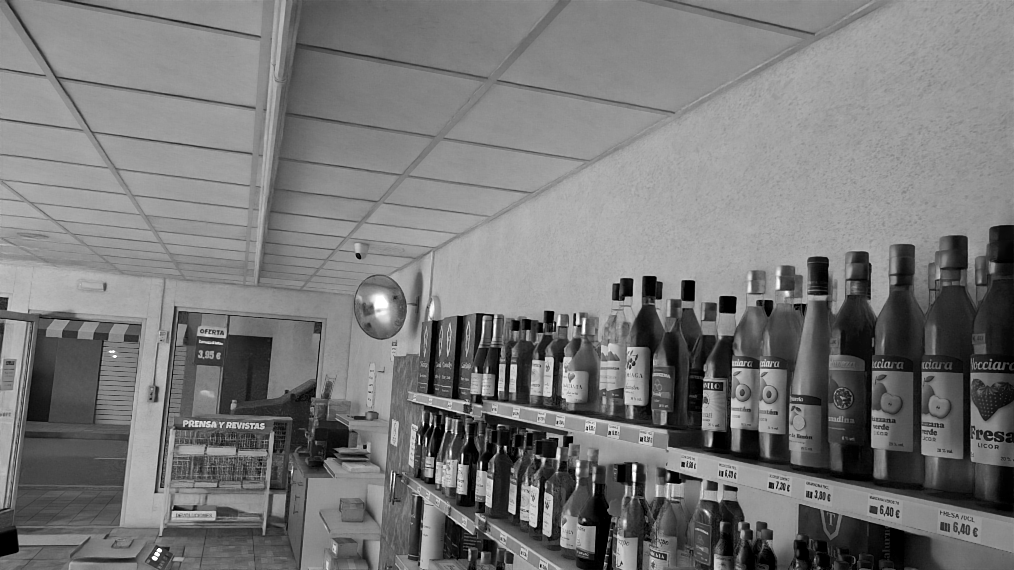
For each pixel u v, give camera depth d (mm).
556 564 1941
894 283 1175
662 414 1565
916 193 1488
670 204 2360
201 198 4056
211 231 5097
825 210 1720
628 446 2306
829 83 1745
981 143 1364
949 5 1455
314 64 2138
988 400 900
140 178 3675
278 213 4308
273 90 2125
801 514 1467
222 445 8632
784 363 1280
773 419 1277
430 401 3321
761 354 1318
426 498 3219
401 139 2792
